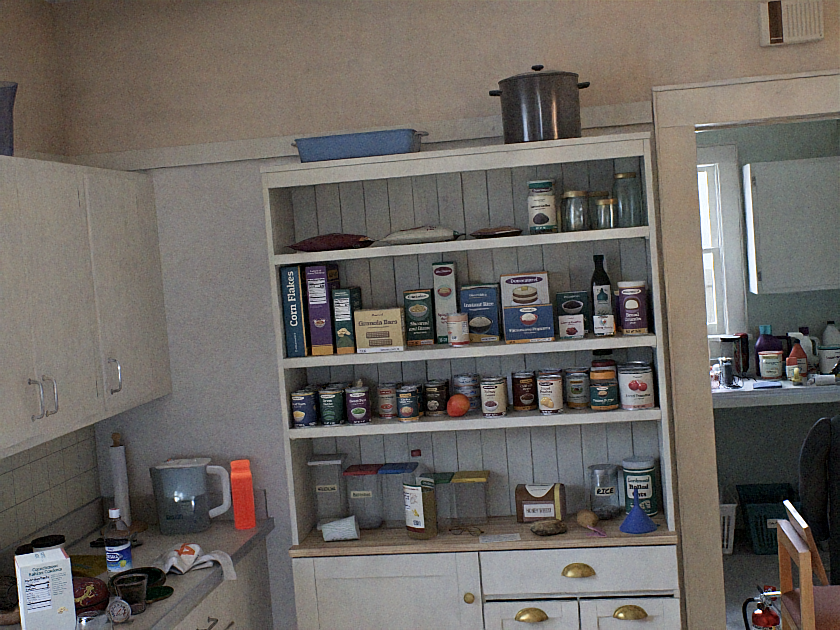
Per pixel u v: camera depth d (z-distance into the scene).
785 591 3.996
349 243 3.491
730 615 5.101
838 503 4.094
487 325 3.540
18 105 3.556
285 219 3.644
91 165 3.832
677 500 3.628
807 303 6.373
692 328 3.564
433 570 3.438
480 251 3.656
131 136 3.822
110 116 3.829
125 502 3.783
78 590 2.803
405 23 3.654
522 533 3.466
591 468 3.578
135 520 3.873
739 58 3.504
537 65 3.429
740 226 6.370
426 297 3.594
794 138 6.321
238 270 3.798
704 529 3.602
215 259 3.807
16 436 2.785
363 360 3.460
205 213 3.801
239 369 3.822
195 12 3.758
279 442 3.818
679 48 3.529
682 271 3.556
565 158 3.324
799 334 6.160
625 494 3.562
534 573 3.391
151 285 3.741
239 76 3.751
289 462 3.520
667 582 3.332
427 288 3.691
